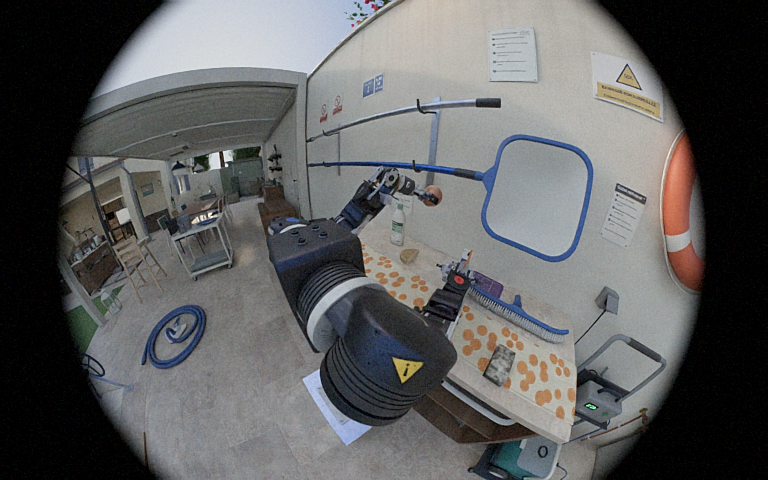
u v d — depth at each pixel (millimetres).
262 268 1983
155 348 522
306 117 1725
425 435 581
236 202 5942
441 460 422
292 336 1185
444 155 713
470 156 621
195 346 775
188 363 624
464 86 495
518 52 257
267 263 2100
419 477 344
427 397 743
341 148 1331
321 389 531
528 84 309
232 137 3057
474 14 249
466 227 750
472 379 300
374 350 90
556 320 409
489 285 633
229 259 1811
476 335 421
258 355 951
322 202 1956
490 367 298
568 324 375
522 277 585
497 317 476
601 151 211
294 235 194
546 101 294
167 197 3388
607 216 253
